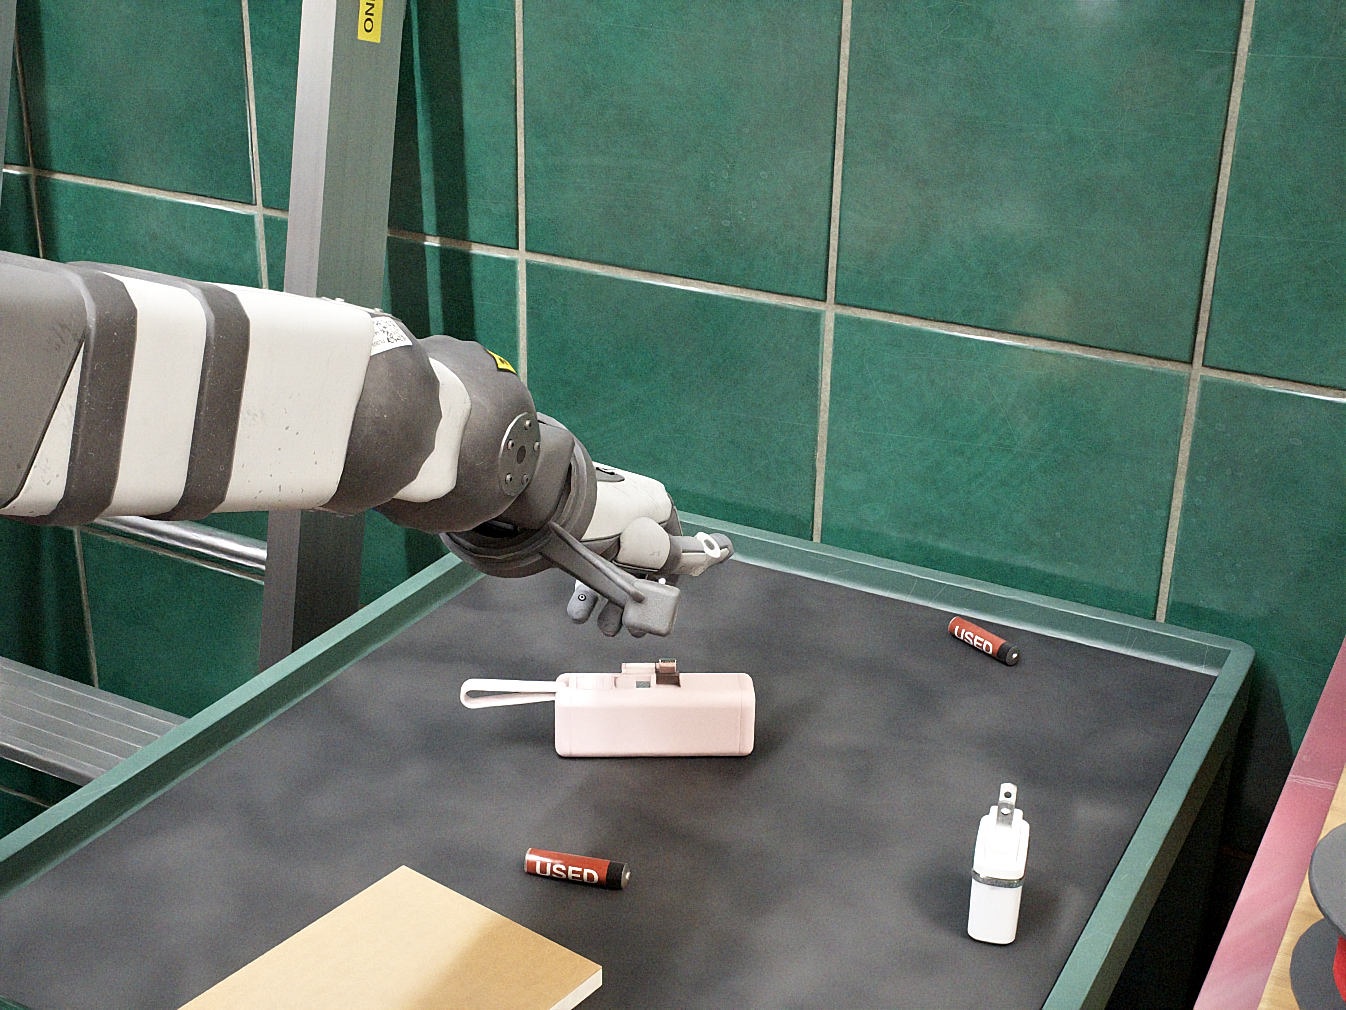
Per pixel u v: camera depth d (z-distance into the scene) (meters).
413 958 0.679
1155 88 0.860
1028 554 0.978
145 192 1.198
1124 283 0.900
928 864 0.758
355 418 0.540
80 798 0.765
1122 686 0.904
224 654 1.317
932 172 0.928
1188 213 0.873
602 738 0.823
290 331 0.502
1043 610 0.955
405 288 1.119
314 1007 0.652
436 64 1.051
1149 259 0.890
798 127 0.956
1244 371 0.887
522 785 0.809
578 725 0.820
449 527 0.625
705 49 0.966
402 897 0.714
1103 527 0.952
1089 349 0.923
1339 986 0.544
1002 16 0.883
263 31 1.102
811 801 0.801
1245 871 0.982
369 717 0.861
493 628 0.948
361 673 0.901
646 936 0.709
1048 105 0.888
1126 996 1.047
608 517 0.723
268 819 0.780
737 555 1.036
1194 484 0.919
